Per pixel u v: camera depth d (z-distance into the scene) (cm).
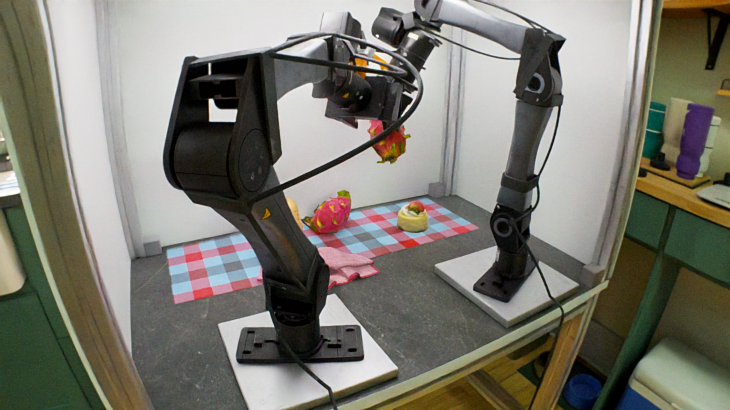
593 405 127.9
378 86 66.7
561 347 89.3
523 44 59.6
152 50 74.6
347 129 104.4
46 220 27.0
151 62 75.5
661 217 90.1
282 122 95.5
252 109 32.4
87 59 54.8
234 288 77.1
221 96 33.1
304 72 43.2
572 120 82.6
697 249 81.4
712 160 98.3
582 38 74.4
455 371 64.9
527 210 74.8
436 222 106.3
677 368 98.5
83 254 29.6
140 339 61.2
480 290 73.5
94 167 57.0
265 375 54.3
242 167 32.2
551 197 92.6
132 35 71.0
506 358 159.8
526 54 59.9
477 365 66.5
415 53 73.9
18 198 78.8
